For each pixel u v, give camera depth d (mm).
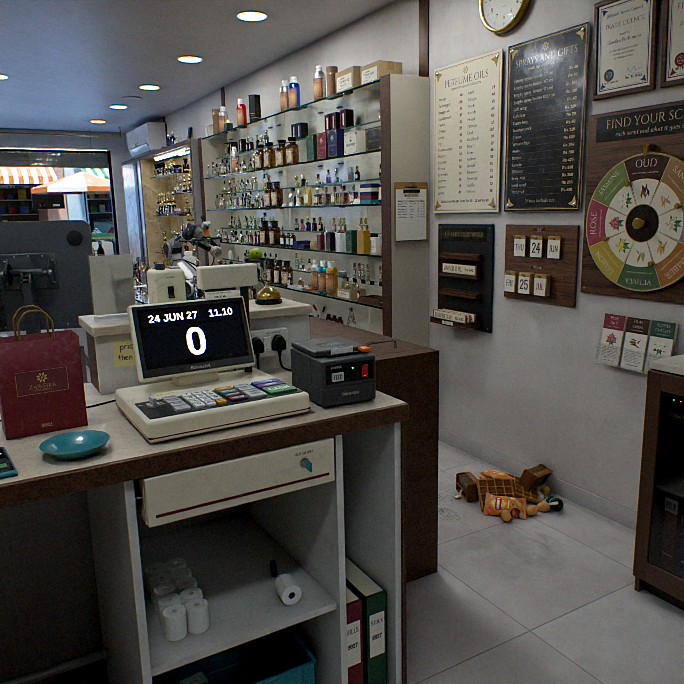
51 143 9013
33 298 4301
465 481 3089
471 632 2123
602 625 2143
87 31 4235
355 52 4179
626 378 2712
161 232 8286
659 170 2429
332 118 4314
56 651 1796
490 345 3409
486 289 3361
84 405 1397
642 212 2510
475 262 3408
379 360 2183
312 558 1637
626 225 2577
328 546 1547
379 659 1664
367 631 1629
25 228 4302
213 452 1284
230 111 6136
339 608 1535
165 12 3874
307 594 1579
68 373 1369
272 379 1531
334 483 1479
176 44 4611
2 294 4356
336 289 4401
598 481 2903
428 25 3524
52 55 4843
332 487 1490
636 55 2481
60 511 1740
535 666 1960
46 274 4378
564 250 2893
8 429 1324
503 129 3145
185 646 1399
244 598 1568
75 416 1391
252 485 1335
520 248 3099
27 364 1324
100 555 1663
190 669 1769
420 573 2439
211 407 1344
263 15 3962
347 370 1487
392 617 1642
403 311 3739
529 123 2974
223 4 3751
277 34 4411
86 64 5155
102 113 7641
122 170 8911
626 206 2567
